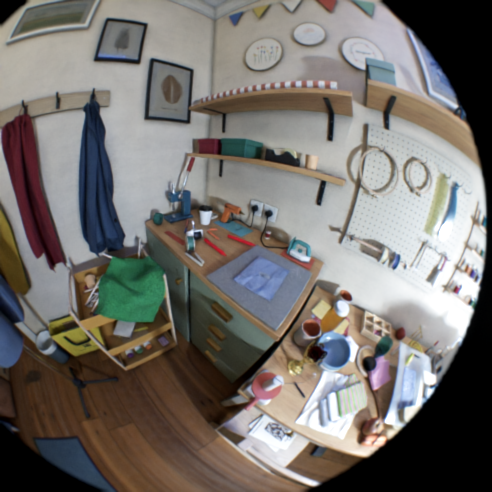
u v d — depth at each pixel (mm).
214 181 1137
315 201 636
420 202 214
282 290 486
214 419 503
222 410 565
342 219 547
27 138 332
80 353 744
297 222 736
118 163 753
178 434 386
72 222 684
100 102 537
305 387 259
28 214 424
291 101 474
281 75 531
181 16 461
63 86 375
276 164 542
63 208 627
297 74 470
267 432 234
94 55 379
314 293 631
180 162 1002
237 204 1027
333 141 488
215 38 674
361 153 404
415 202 236
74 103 453
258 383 277
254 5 331
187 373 824
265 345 417
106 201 663
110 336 686
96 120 527
